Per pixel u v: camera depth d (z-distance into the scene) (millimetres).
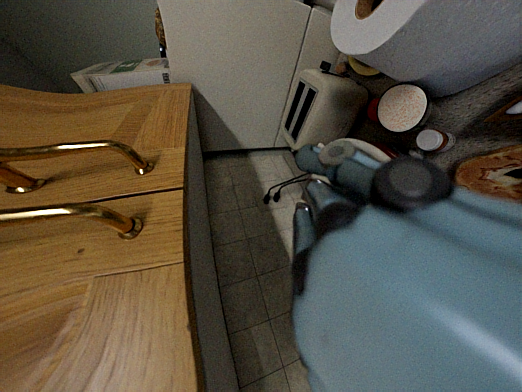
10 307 66
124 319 69
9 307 66
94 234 95
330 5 283
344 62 366
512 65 160
